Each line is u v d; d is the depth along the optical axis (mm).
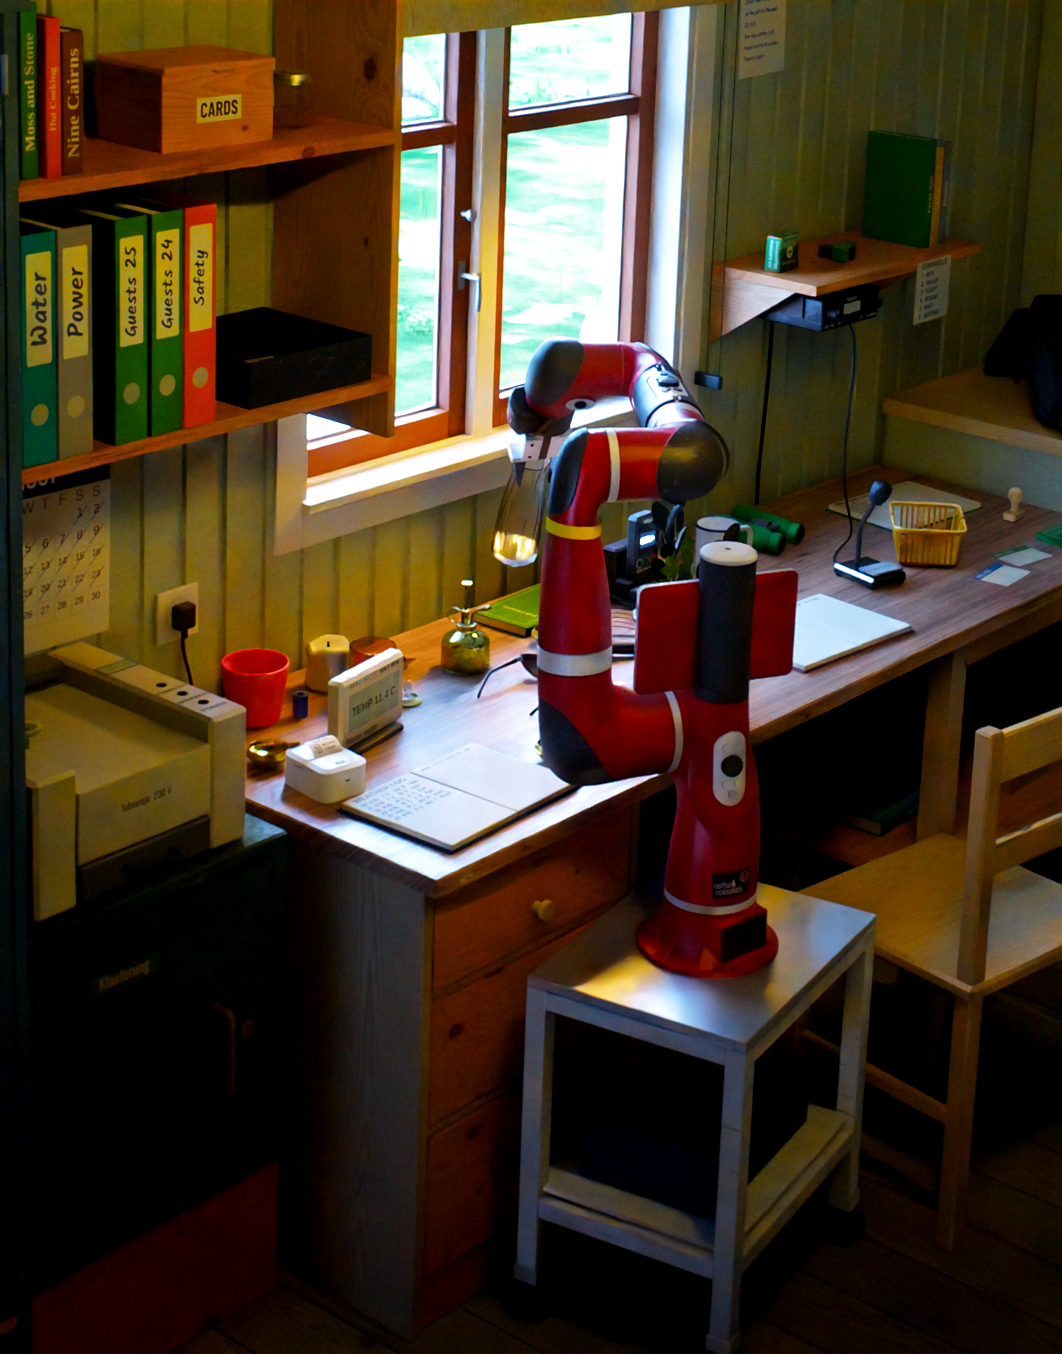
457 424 4648
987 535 5155
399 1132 3727
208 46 3809
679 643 3709
